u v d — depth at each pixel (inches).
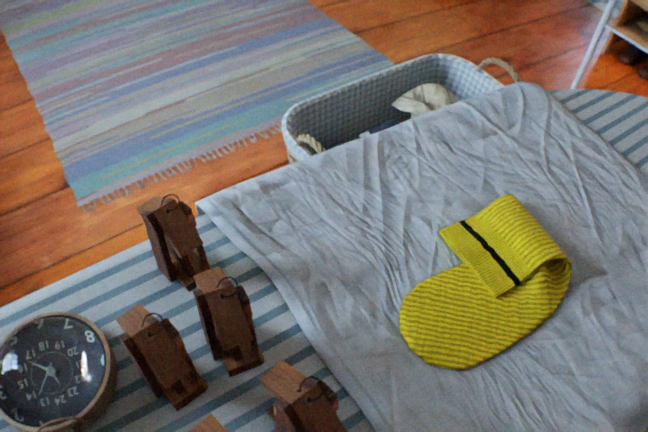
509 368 16.13
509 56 90.65
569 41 96.97
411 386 15.56
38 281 55.21
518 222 18.94
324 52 86.16
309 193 20.22
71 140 69.47
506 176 21.67
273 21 91.81
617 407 15.04
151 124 72.27
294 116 36.64
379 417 14.88
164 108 74.64
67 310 16.47
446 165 21.81
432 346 16.30
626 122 25.16
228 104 75.93
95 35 86.81
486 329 16.80
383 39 90.53
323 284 17.67
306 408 12.14
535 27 99.08
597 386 15.57
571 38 97.89
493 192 21.02
